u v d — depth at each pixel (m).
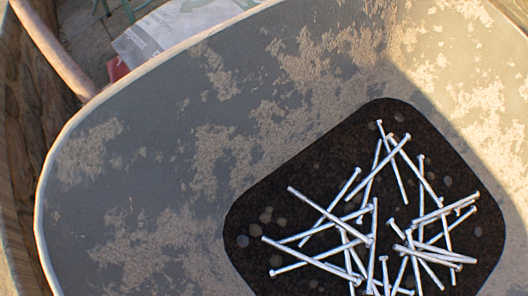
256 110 0.333
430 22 0.371
